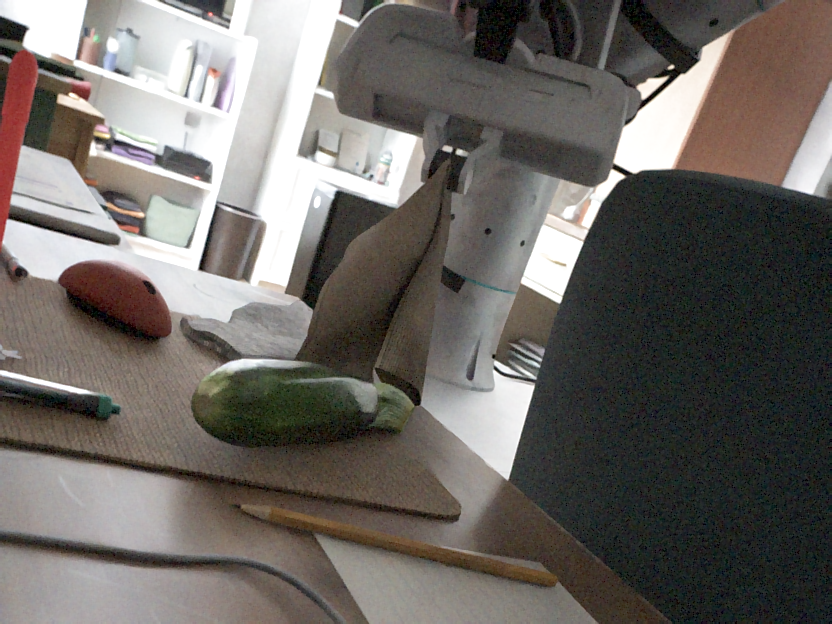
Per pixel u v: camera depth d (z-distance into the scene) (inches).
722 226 21.83
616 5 27.78
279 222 192.57
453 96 26.69
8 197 25.14
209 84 180.29
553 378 27.00
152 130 188.05
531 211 46.08
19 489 16.04
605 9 27.54
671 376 22.81
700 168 169.04
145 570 15.05
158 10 178.99
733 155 170.34
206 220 189.03
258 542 17.34
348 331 26.80
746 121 168.12
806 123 172.96
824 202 20.11
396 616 16.52
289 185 189.92
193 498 18.09
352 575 17.36
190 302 32.08
